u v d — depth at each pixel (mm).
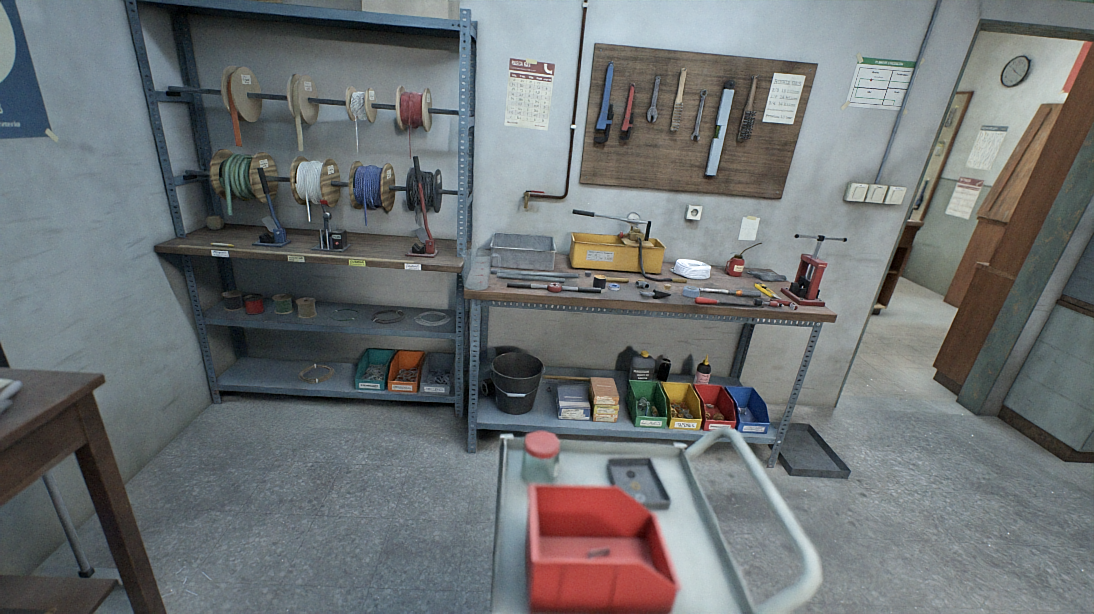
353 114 2092
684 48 2181
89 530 1768
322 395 2512
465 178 2093
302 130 2281
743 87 2233
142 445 2053
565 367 2820
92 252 1753
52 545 1670
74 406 1144
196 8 2073
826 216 2499
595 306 2001
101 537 1746
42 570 1615
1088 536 2141
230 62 2163
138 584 1381
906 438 2726
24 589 1375
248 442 2266
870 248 2573
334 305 2578
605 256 2297
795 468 2332
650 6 2113
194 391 2369
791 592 738
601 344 2765
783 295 2215
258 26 2111
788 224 2511
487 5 2099
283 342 2716
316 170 2142
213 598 1574
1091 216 2530
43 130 1545
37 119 1524
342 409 2557
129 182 1897
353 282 2585
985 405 2991
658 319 2711
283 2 2078
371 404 2619
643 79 2211
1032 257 2743
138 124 1922
